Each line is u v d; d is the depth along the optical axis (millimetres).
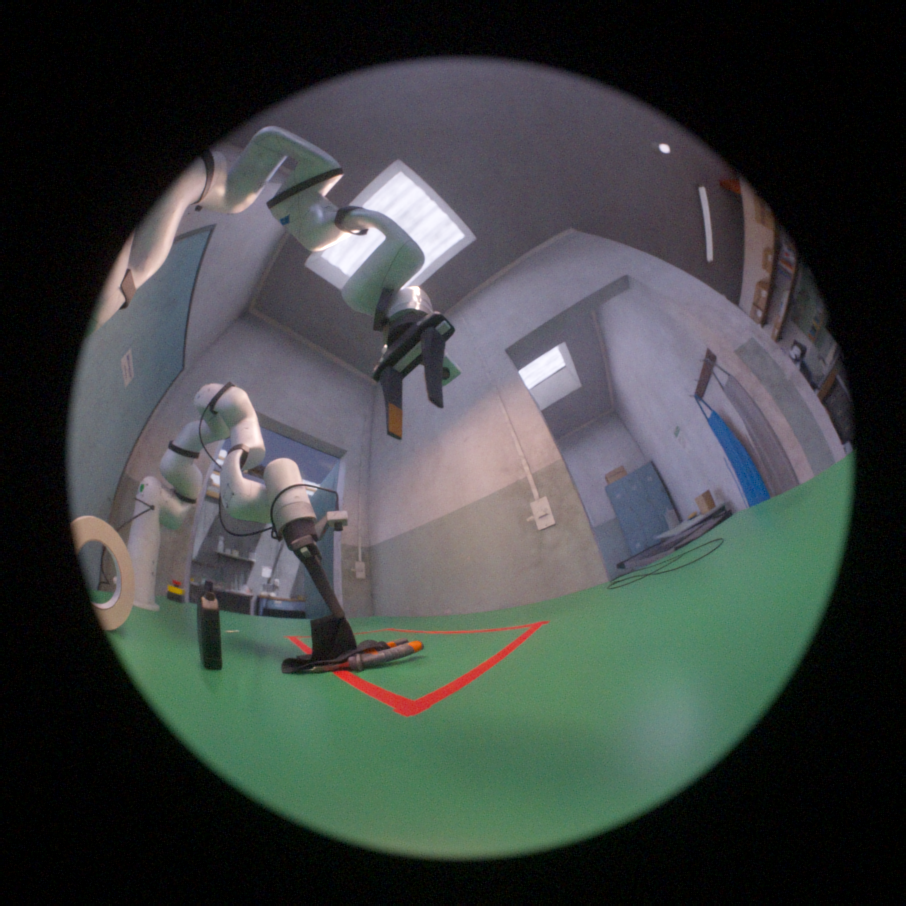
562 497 815
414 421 1664
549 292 1219
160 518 204
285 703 79
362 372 2358
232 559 2229
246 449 322
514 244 1446
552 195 1004
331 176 130
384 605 1227
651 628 133
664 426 1894
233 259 551
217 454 913
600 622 226
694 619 95
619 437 3570
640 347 1576
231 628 260
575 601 433
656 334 1195
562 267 1218
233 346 1101
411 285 1913
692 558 261
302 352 1753
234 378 1078
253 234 544
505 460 1043
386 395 214
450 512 1149
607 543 3157
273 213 140
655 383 1661
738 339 391
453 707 113
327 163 104
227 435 412
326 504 1841
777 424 277
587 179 790
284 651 226
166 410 566
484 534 980
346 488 1625
